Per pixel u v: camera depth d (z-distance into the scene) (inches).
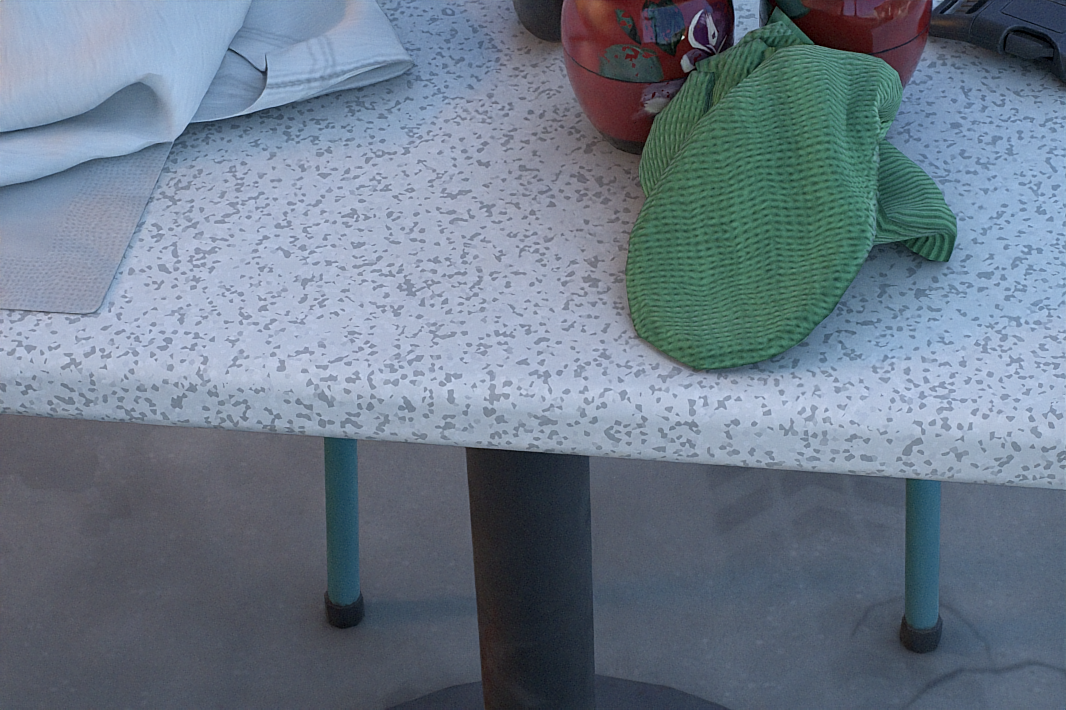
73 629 63.71
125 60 29.07
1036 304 26.81
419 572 64.82
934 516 59.31
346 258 27.98
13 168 28.95
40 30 29.53
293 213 28.70
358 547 62.16
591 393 26.04
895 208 27.22
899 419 25.56
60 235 28.49
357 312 27.20
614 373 26.20
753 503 66.34
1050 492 66.20
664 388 25.99
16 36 29.45
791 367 26.15
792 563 64.50
